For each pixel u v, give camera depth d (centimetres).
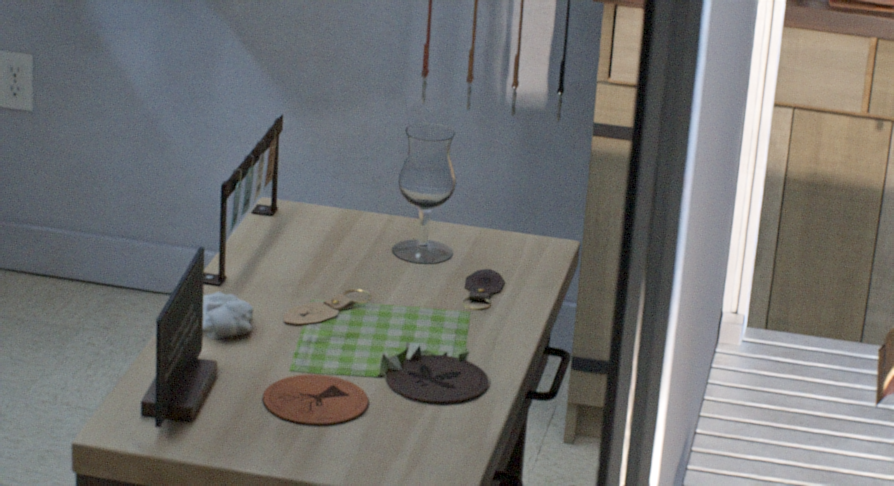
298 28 425.8
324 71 427.9
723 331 268.7
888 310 380.3
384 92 427.0
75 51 437.1
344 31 424.1
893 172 371.2
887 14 362.8
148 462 206.8
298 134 433.8
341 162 434.1
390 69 425.0
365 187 435.0
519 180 427.9
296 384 220.5
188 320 217.2
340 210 261.7
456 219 433.6
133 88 437.4
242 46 429.5
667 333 139.2
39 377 415.4
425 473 206.8
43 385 412.7
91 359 423.5
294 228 256.2
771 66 258.6
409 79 425.0
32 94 442.1
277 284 242.2
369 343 230.4
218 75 432.7
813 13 363.2
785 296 383.4
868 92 369.1
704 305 231.5
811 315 383.7
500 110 423.5
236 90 433.1
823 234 377.8
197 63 432.7
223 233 239.2
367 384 222.3
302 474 205.2
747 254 267.7
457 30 419.4
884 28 361.6
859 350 269.7
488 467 209.2
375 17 421.8
